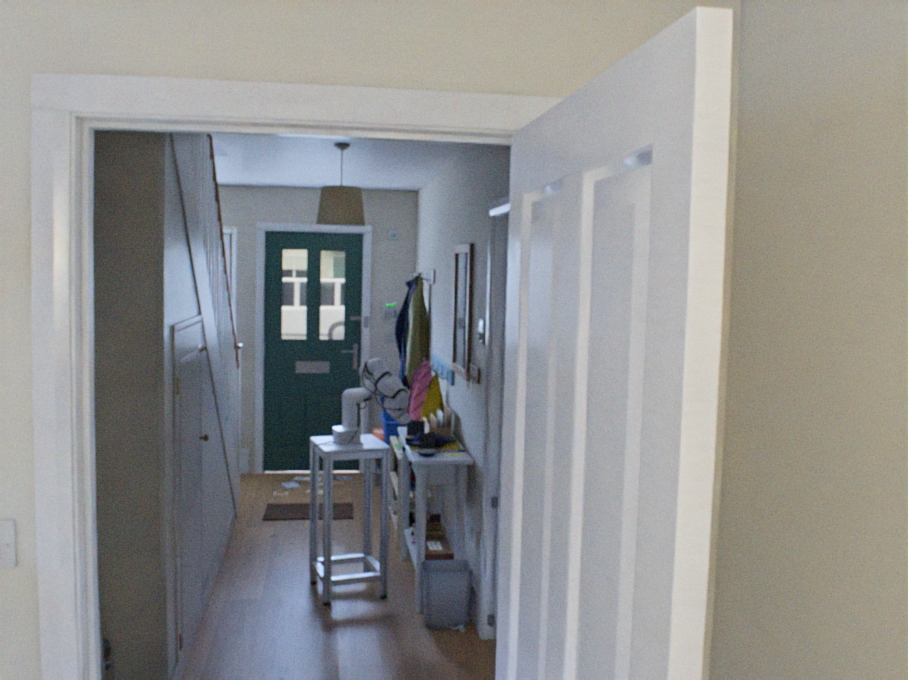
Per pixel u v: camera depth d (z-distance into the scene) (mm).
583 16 1546
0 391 1444
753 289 1541
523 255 1449
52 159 1413
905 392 1124
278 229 7057
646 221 909
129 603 3231
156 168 3126
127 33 1431
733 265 1619
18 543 1468
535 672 1328
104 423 3167
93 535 1537
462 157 4868
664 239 837
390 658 3826
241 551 5216
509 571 1506
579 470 1133
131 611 3235
